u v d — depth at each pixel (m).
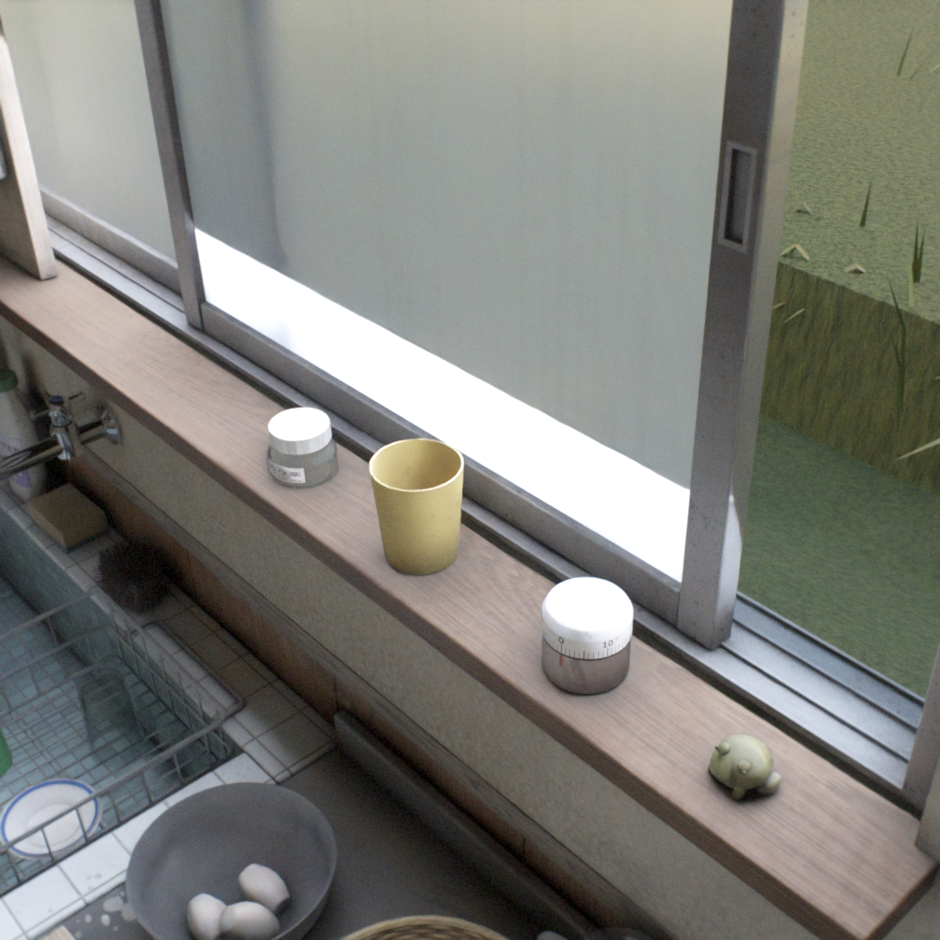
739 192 0.687
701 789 0.764
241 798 1.172
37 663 1.703
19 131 1.323
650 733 0.805
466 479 1.013
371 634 1.172
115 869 1.178
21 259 1.437
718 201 0.694
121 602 1.515
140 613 1.491
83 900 1.149
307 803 1.147
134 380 1.216
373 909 1.135
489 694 1.043
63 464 1.715
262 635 1.396
